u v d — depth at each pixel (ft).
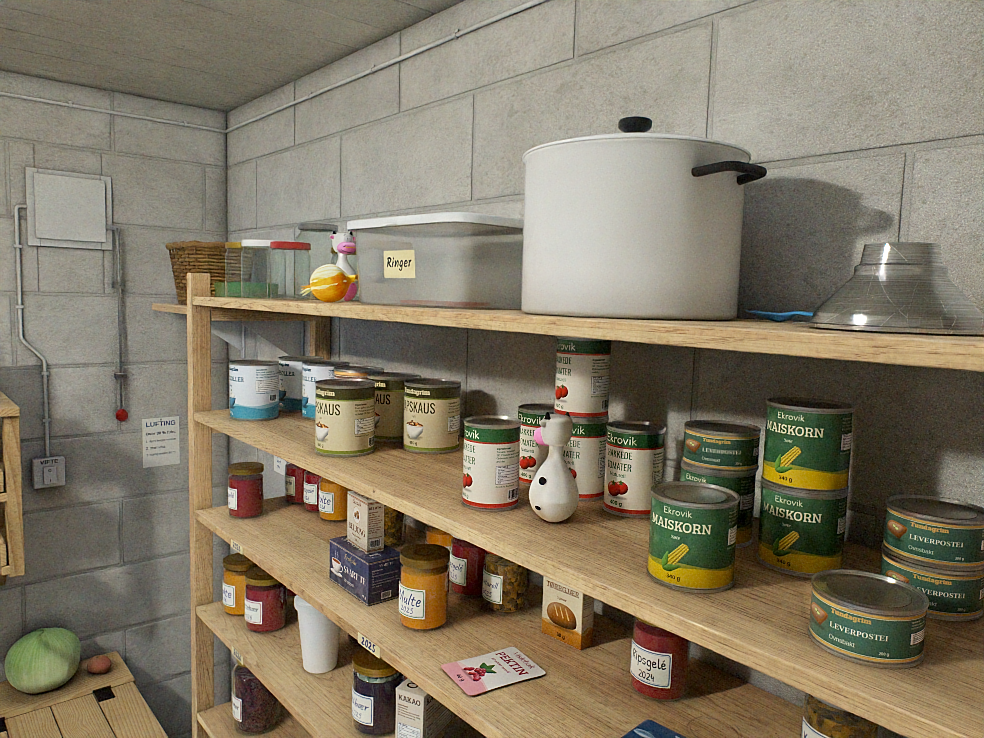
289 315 5.562
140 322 6.971
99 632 6.989
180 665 7.527
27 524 6.515
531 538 2.661
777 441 2.392
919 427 2.540
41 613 6.652
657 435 2.936
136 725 5.898
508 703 2.865
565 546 2.586
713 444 2.586
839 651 1.829
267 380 4.886
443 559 3.451
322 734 3.811
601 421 3.151
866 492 2.686
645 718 2.790
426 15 4.620
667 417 3.354
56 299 6.500
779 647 1.872
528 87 3.967
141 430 7.077
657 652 2.875
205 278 5.128
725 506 2.191
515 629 3.503
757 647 1.869
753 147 2.973
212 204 7.307
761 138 2.945
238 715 5.106
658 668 2.879
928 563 2.070
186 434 7.350
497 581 3.621
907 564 2.107
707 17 3.121
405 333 4.993
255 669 4.464
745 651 1.885
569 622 3.347
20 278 6.285
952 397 2.458
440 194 4.620
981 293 2.381
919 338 1.566
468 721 2.815
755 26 2.945
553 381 3.913
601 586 2.259
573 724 2.737
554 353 3.898
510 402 4.188
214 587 7.686
